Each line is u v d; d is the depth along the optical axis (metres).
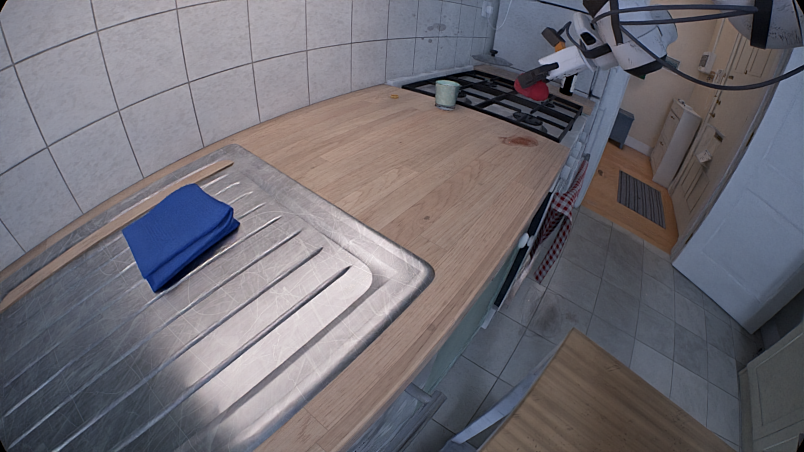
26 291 0.220
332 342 0.261
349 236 0.368
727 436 0.687
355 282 0.324
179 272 0.306
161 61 0.378
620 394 0.259
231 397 0.211
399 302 0.299
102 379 0.184
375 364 0.250
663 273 1.554
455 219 0.409
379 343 0.267
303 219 0.395
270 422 0.195
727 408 0.793
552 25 1.080
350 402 0.221
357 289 0.317
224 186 0.445
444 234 0.385
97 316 0.234
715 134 1.618
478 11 1.108
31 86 0.201
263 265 0.330
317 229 0.382
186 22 0.375
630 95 3.001
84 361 0.190
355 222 0.385
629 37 0.305
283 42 0.568
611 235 1.823
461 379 1.088
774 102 0.723
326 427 0.202
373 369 0.247
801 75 0.536
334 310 0.295
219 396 0.209
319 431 0.199
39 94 0.218
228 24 0.444
